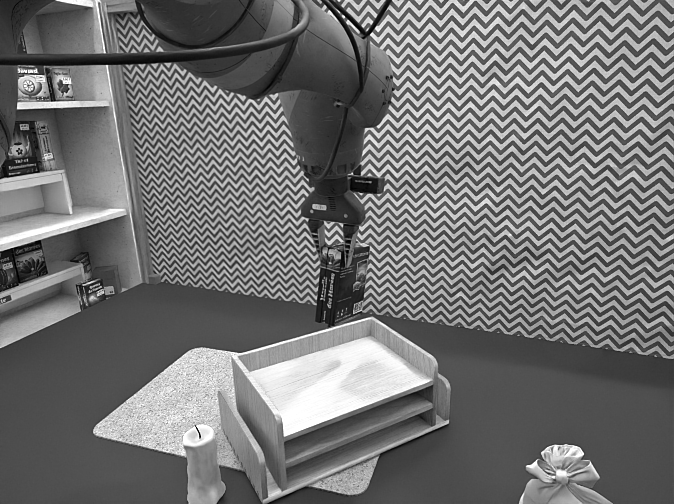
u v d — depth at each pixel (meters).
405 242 1.265
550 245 1.126
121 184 1.676
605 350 1.137
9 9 0.340
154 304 1.472
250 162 1.381
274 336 1.252
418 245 1.253
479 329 1.253
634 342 1.114
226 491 0.761
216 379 1.061
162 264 1.630
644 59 0.957
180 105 1.420
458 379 1.040
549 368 1.070
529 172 1.099
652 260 1.052
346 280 0.824
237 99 1.340
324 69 0.547
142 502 0.745
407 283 1.296
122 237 1.747
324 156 0.684
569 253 1.114
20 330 1.499
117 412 0.958
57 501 0.752
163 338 1.259
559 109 1.040
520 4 1.013
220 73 0.488
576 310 1.144
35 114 1.639
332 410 0.772
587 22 0.977
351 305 0.856
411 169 1.204
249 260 1.481
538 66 1.032
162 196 1.545
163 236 1.592
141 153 1.529
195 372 1.091
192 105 1.403
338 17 0.529
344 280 0.819
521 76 1.050
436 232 1.224
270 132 1.329
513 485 0.756
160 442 0.870
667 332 1.081
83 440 0.887
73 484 0.785
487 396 0.979
